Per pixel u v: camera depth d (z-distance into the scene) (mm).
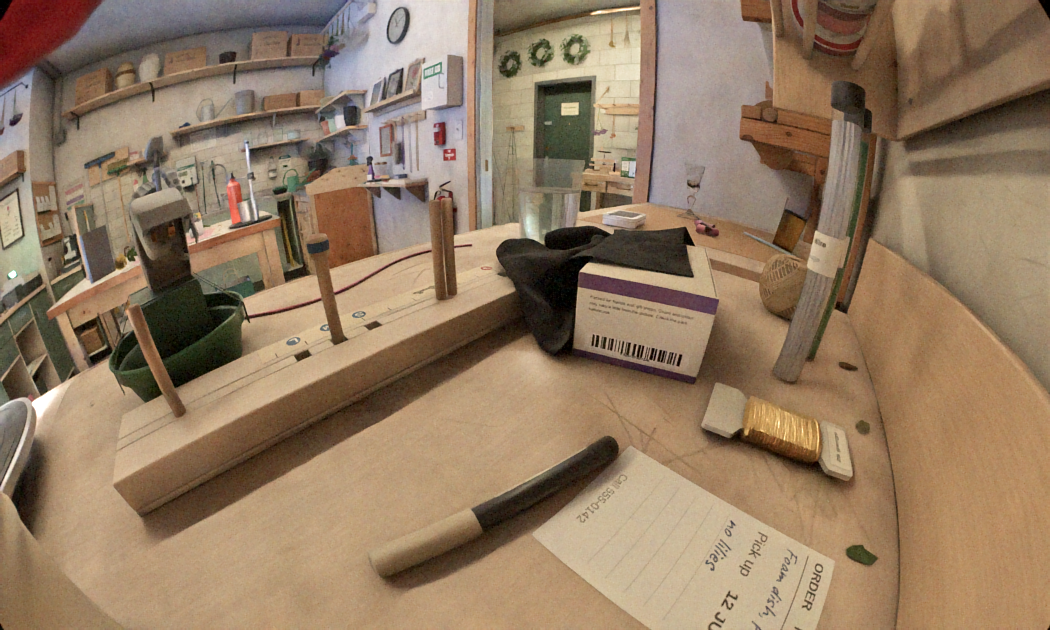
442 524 127
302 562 108
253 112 2459
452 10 1496
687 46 910
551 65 3498
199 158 2183
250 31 1955
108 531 68
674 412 209
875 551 88
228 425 140
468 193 1946
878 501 114
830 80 242
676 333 224
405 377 239
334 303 213
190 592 71
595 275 234
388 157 2438
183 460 117
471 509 136
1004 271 56
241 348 247
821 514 122
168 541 88
